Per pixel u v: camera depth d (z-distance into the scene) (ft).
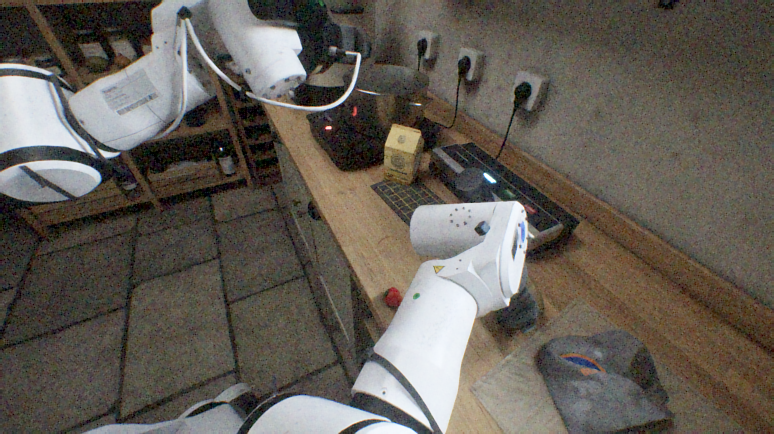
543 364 1.528
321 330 4.615
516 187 2.364
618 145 2.099
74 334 4.388
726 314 1.783
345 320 3.783
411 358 0.670
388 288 1.867
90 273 5.181
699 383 1.517
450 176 2.542
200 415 1.959
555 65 2.324
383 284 1.887
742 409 1.432
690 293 1.920
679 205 1.886
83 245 5.633
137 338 4.396
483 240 0.982
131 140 1.108
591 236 2.284
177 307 4.793
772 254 1.579
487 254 0.840
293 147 3.057
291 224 6.285
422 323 0.744
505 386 1.473
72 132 1.018
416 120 2.879
